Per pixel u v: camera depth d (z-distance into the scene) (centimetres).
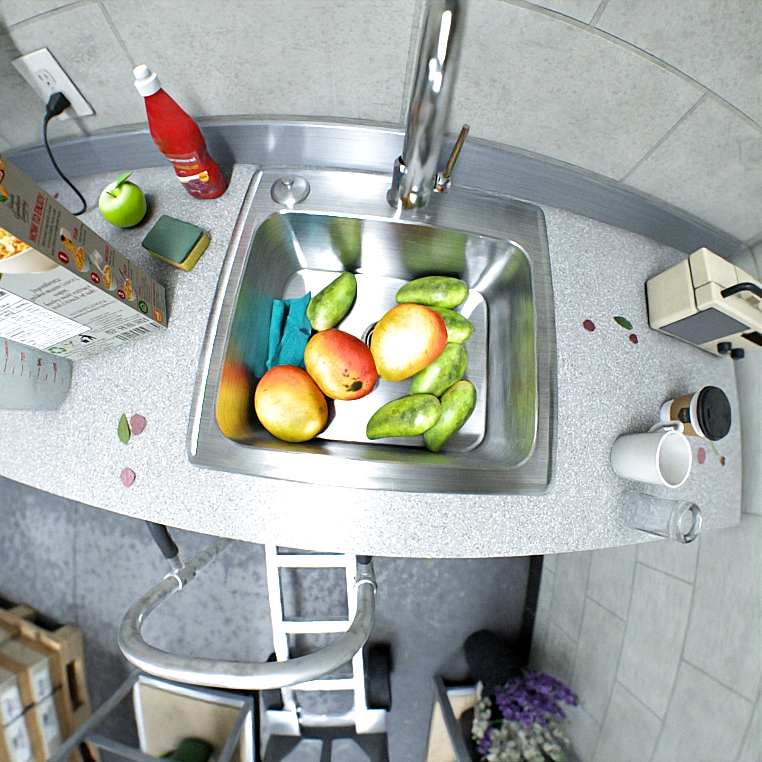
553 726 70.2
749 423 46.6
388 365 49.4
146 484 35.6
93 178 43.2
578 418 43.6
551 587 106.5
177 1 20.2
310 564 92.6
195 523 35.6
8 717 47.6
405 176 20.9
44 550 100.4
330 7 23.3
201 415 38.1
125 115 33.9
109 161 41.3
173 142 31.9
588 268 49.1
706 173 34.9
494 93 32.7
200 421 37.9
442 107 15.2
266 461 38.0
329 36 26.8
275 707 81.9
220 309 40.9
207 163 38.2
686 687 42.8
